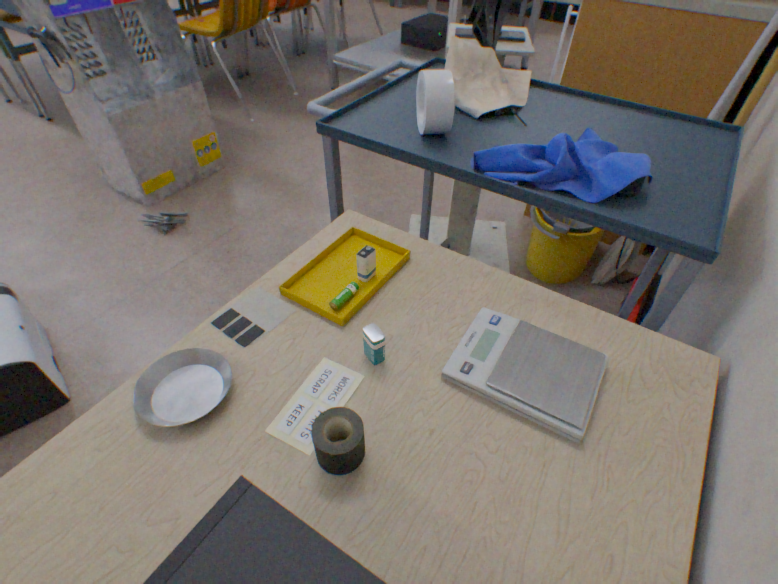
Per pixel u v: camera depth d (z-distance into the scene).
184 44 1.896
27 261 1.733
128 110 1.766
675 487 0.444
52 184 2.121
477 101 0.877
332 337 0.568
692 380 0.536
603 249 1.889
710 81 1.397
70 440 0.460
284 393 0.508
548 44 3.913
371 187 2.184
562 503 0.430
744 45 1.305
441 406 0.501
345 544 0.399
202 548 0.313
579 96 0.974
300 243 1.861
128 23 1.878
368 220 0.749
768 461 0.381
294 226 1.942
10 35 3.667
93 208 1.993
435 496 0.431
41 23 1.568
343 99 2.936
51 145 2.387
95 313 1.554
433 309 0.607
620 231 0.635
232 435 0.470
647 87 1.496
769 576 0.313
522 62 3.406
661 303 0.675
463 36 1.264
